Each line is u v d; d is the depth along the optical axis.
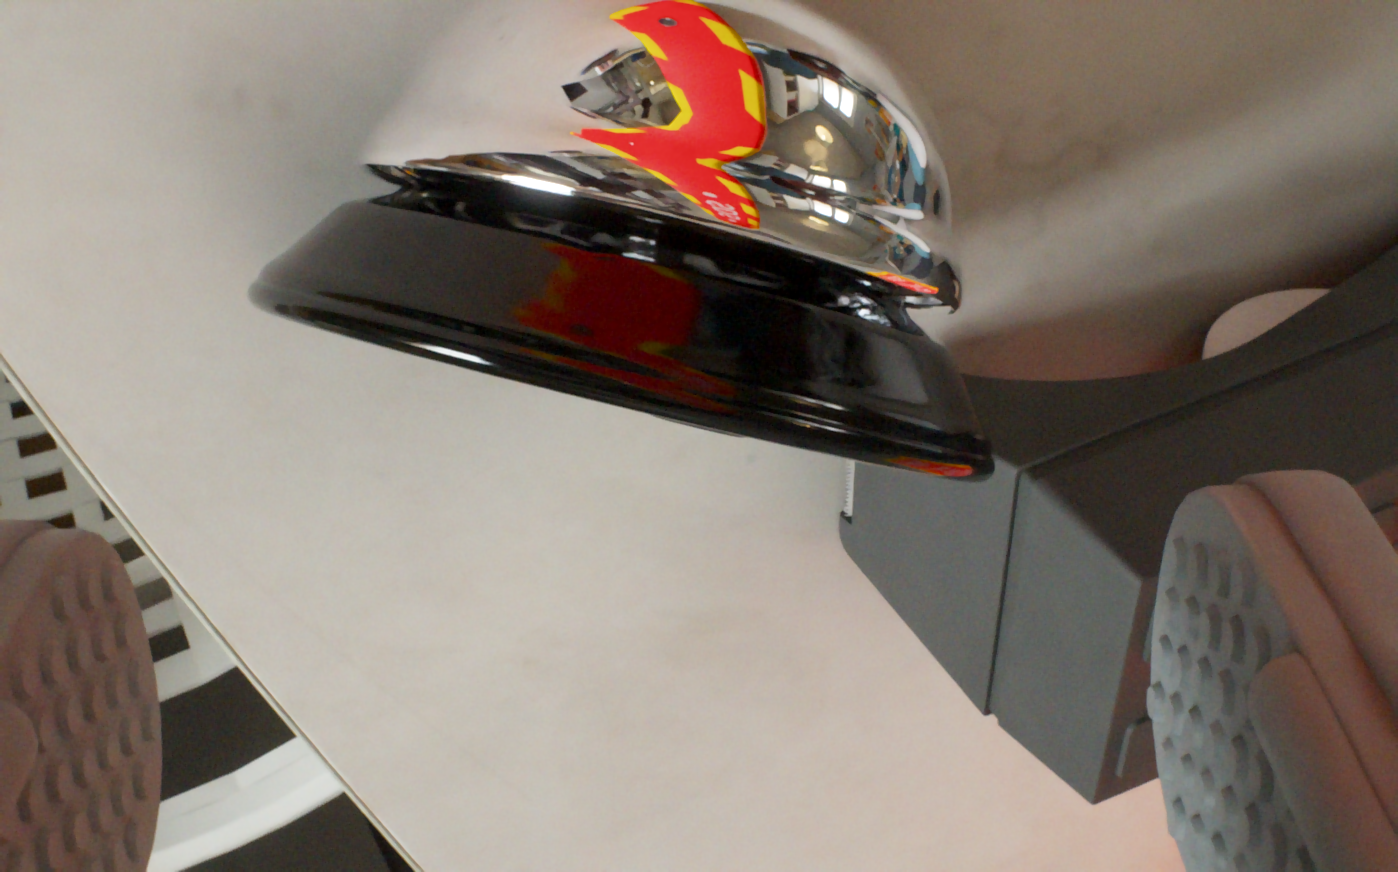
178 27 0.180
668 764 0.291
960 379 0.174
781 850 0.321
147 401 0.205
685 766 0.293
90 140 0.182
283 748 0.517
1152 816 0.383
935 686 0.312
